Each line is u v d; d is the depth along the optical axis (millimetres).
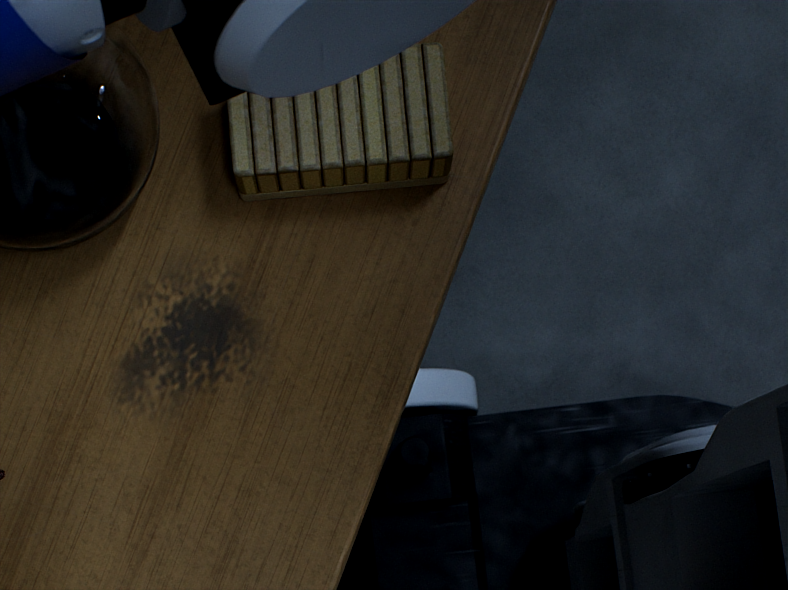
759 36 1449
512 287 1430
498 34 523
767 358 1421
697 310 1426
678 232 1433
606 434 1243
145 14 240
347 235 517
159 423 512
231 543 508
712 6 1452
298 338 514
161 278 517
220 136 521
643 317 1426
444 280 516
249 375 513
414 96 488
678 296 1428
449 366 1425
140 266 517
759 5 1452
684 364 1422
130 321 516
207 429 512
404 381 513
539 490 1240
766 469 569
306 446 511
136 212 519
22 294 517
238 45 199
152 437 512
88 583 508
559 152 1442
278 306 515
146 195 520
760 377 1420
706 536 675
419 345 514
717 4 1453
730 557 673
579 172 1440
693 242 1432
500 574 1234
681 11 1452
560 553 1235
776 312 1425
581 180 1439
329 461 510
